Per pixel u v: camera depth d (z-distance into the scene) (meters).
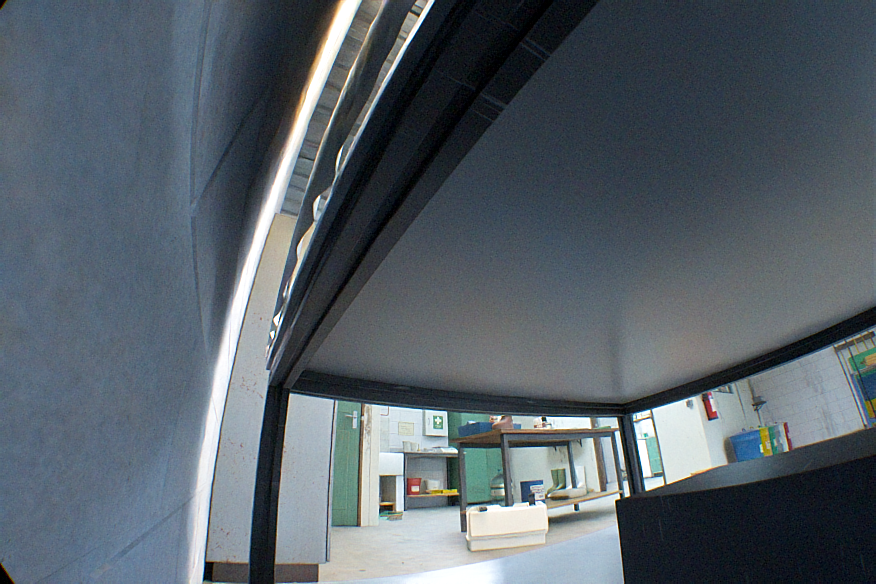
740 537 0.209
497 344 0.607
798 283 0.461
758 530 0.199
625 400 1.189
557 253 0.377
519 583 0.545
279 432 0.625
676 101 0.212
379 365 0.688
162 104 0.100
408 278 0.412
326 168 0.345
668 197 0.299
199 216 0.215
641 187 0.289
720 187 0.284
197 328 0.336
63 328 0.074
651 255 0.384
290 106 0.594
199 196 0.208
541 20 0.136
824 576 0.144
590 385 0.924
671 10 0.157
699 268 0.411
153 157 0.110
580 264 0.397
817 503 0.170
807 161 0.244
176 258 0.188
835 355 4.267
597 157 0.262
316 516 1.272
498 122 0.236
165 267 0.169
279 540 1.147
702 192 0.291
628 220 0.329
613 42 0.180
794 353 0.768
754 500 0.211
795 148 0.234
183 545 0.396
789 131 0.220
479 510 1.888
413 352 0.627
